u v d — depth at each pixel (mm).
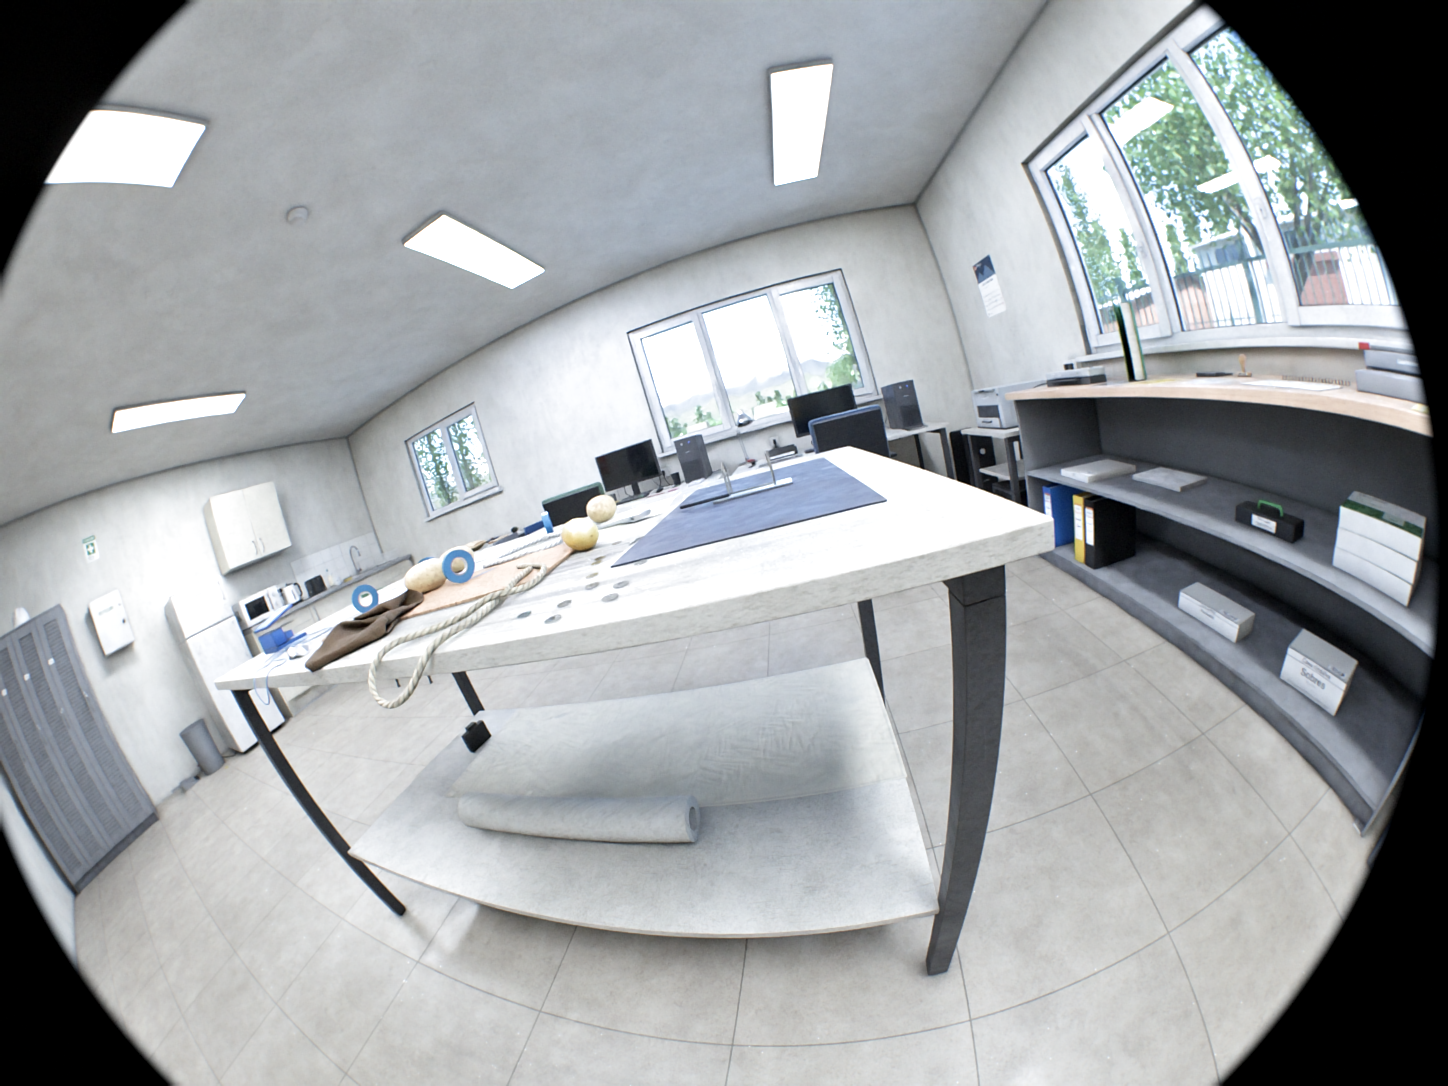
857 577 282
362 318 2217
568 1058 463
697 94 1313
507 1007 586
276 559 3280
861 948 617
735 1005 564
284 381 2327
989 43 767
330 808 1421
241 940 546
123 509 1519
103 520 1290
